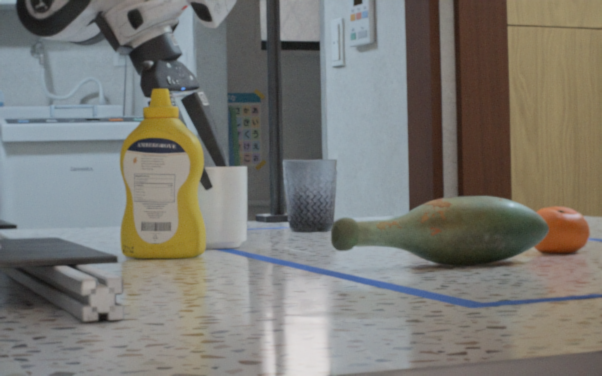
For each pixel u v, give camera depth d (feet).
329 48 11.150
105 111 16.701
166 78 5.296
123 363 2.370
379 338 2.638
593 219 7.020
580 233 4.675
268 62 7.544
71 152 14.981
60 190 14.942
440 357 2.367
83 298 3.041
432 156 9.017
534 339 2.556
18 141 14.758
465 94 9.002
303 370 2.261
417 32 9.166
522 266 4.221
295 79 18.058
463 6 8.988
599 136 10.311
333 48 10.998
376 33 10.272
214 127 5.611
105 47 17.102
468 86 9.010
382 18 10.161
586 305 3.094
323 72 11.261
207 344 2.603
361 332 2.736
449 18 9.068
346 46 10.818
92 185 15.076
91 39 5.764
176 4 5.237
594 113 10.291
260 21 17.839
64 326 2.916
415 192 9.274
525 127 10.062
